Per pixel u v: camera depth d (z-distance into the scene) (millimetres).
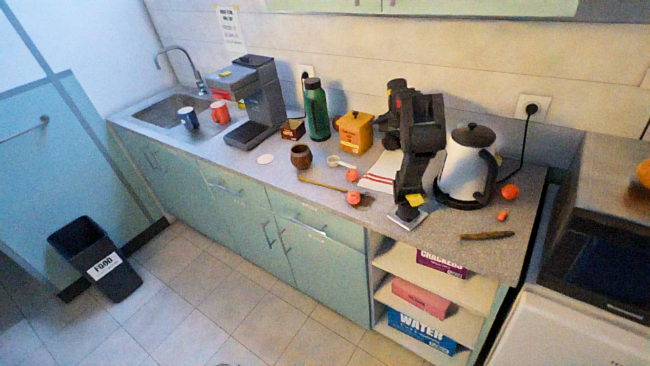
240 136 1385
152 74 1975
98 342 1726
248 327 1692
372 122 1046
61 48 1582
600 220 621
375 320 1467
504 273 784
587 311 763
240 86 1220
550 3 597
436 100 640
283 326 1673
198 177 1581
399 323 1424
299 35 1336
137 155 1933
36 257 1746
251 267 1993
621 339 699
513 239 858
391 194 1051
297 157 1148
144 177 2122
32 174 1629
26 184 1620
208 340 1662
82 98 1712
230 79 1201
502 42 936
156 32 1925
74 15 1587
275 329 1666
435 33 1026
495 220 916
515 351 908
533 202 952
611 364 734
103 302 1921
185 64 1949
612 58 819
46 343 1757
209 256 2102
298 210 1203
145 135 1605
